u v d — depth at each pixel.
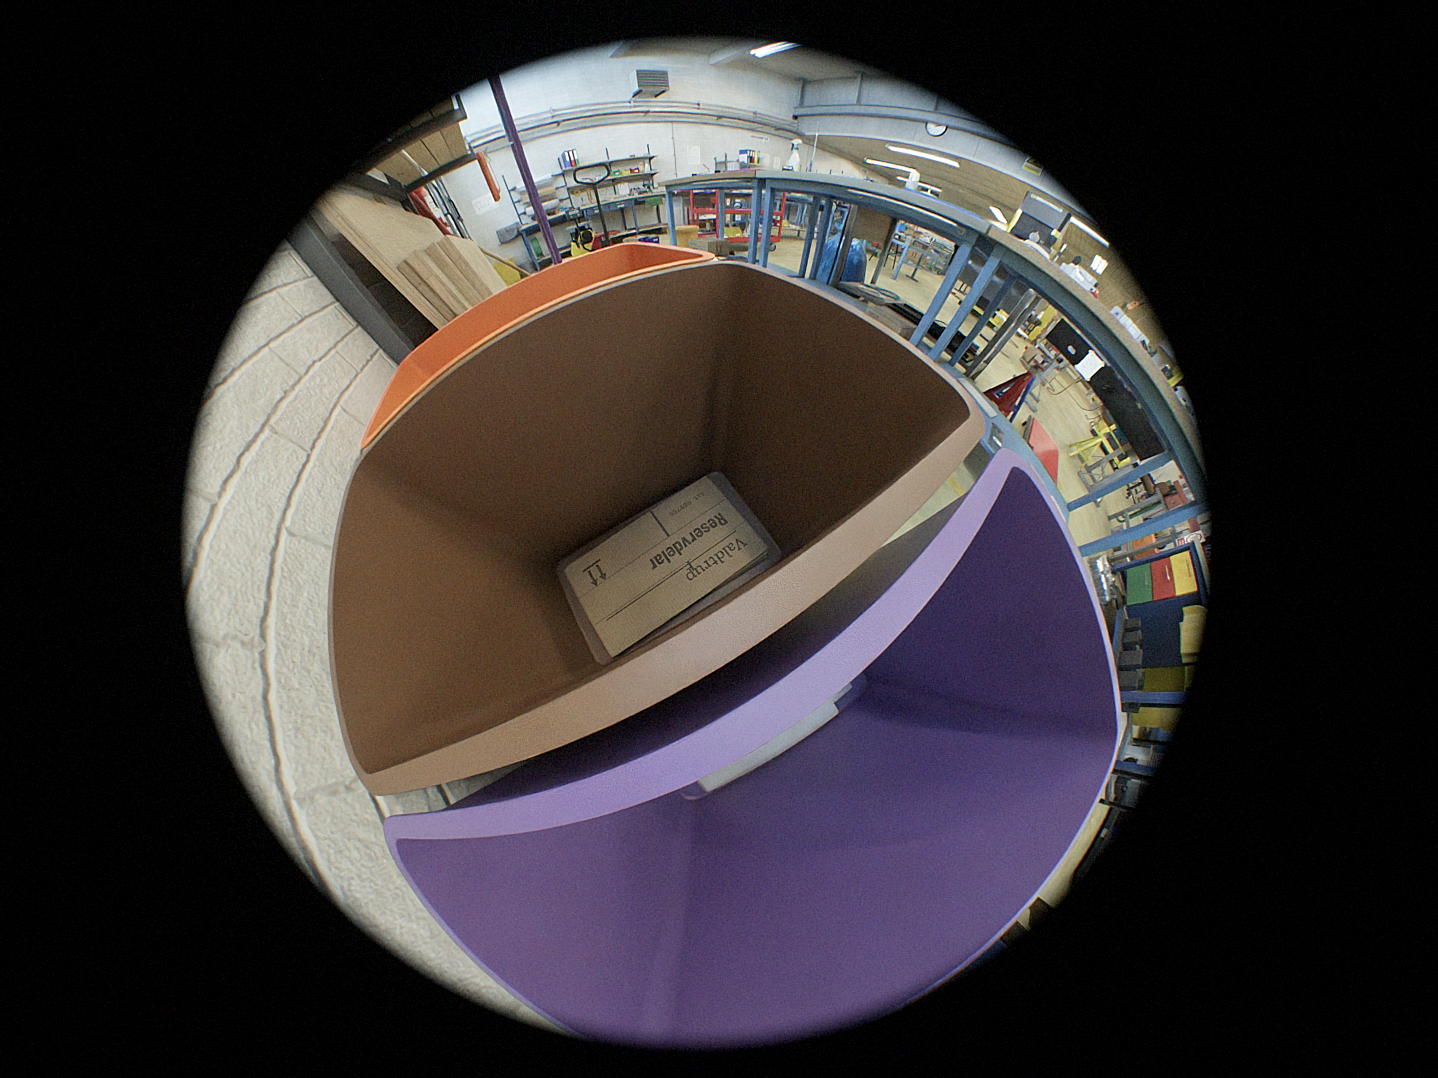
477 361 0.185
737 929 0.097
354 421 0.170
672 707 0.182
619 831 0.228
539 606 0.464
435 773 0.060
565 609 0.560
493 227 1.588
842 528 0.092
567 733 0.072
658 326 0.274
